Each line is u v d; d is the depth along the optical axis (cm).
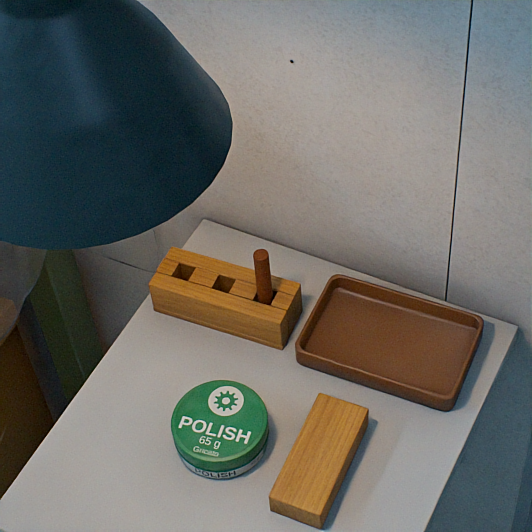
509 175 79.9
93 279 119.1
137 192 51.4
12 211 51.5
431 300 93.2
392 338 90.5
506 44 71.9
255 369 90.0
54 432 87.6
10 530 82.4
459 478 112.8
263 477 83.7
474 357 89.3
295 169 90.6
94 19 49.0
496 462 107.5
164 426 87.2
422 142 81.7
